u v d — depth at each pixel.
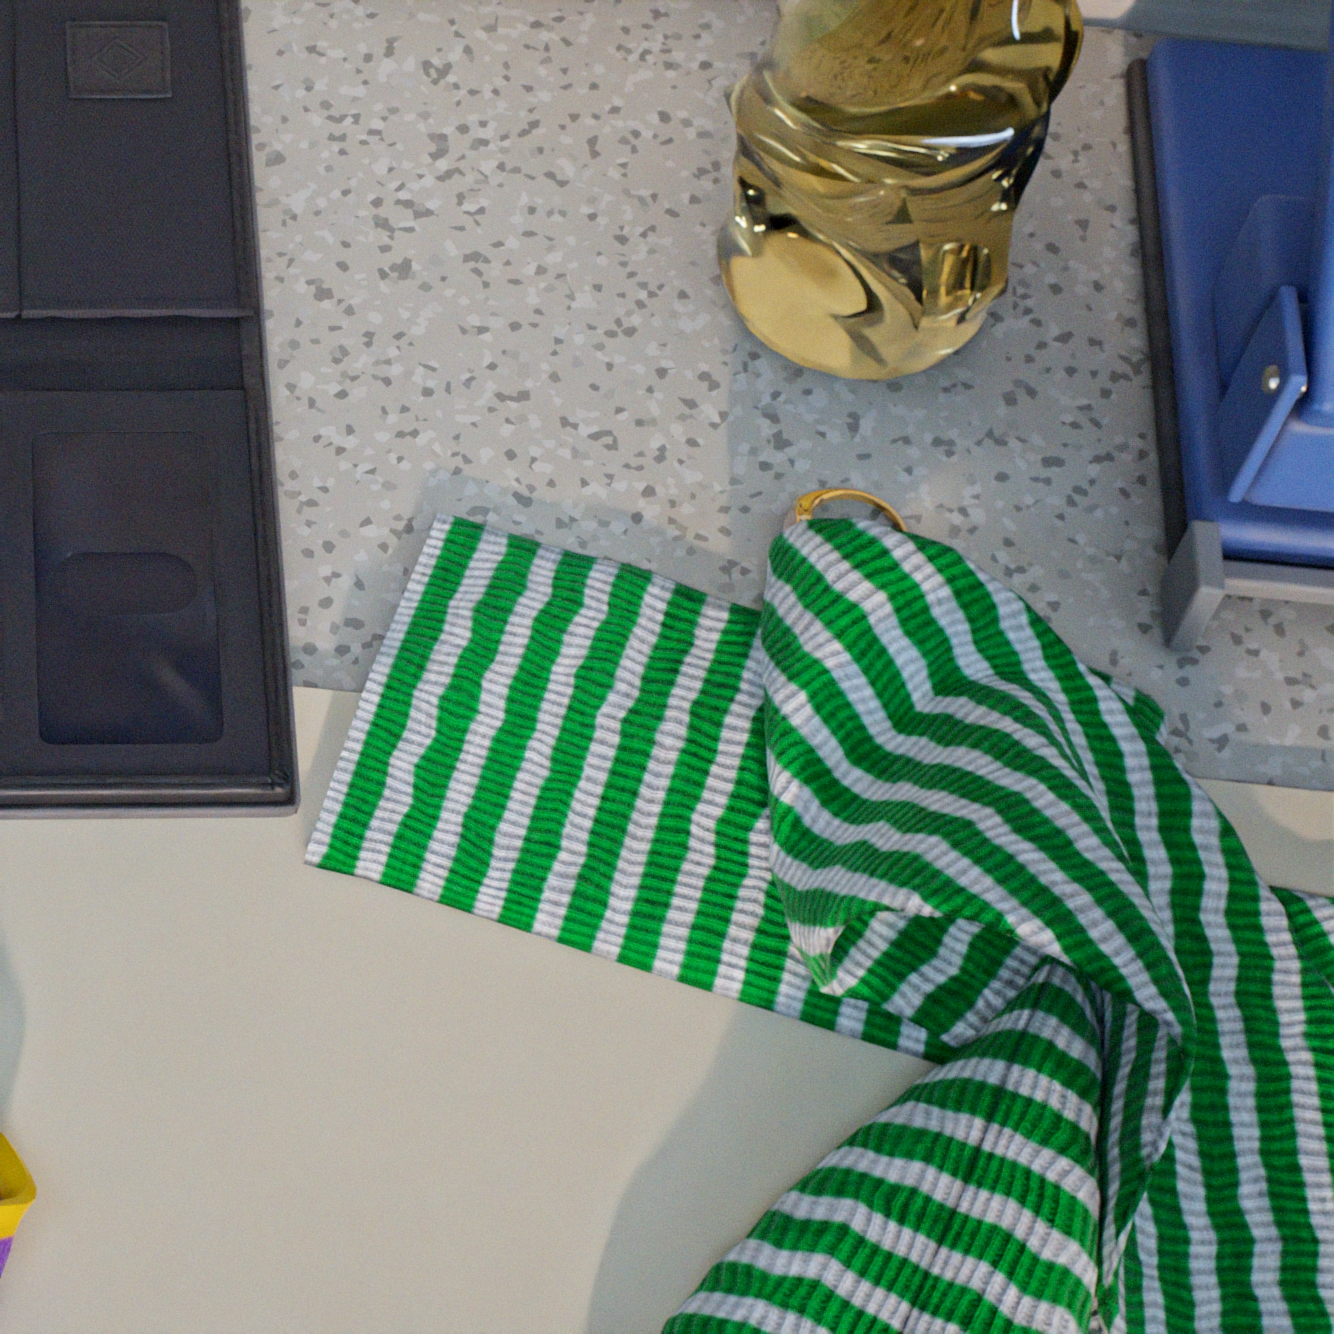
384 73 0.645
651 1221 0.514
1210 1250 0.506
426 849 0.545
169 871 0.546
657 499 0.591
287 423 0.599
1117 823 0.538
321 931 0.540
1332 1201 0.510
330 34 0.650
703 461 0.595
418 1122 0.522
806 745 0.541
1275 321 0.547
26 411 0.590
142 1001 0.533
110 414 0.590
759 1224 0.504
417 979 0.536
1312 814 0.555
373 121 0.638
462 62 0.647
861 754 0.543
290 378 0.604
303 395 0.602
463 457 0.595
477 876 0.543
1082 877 0.502
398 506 0.589
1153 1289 0.500
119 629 0.565
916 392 0.604
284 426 0.598
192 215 0.615
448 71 0.645
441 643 0.567
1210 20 0.654
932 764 0.532
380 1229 0.512
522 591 0.574
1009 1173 0.493
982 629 0.548
